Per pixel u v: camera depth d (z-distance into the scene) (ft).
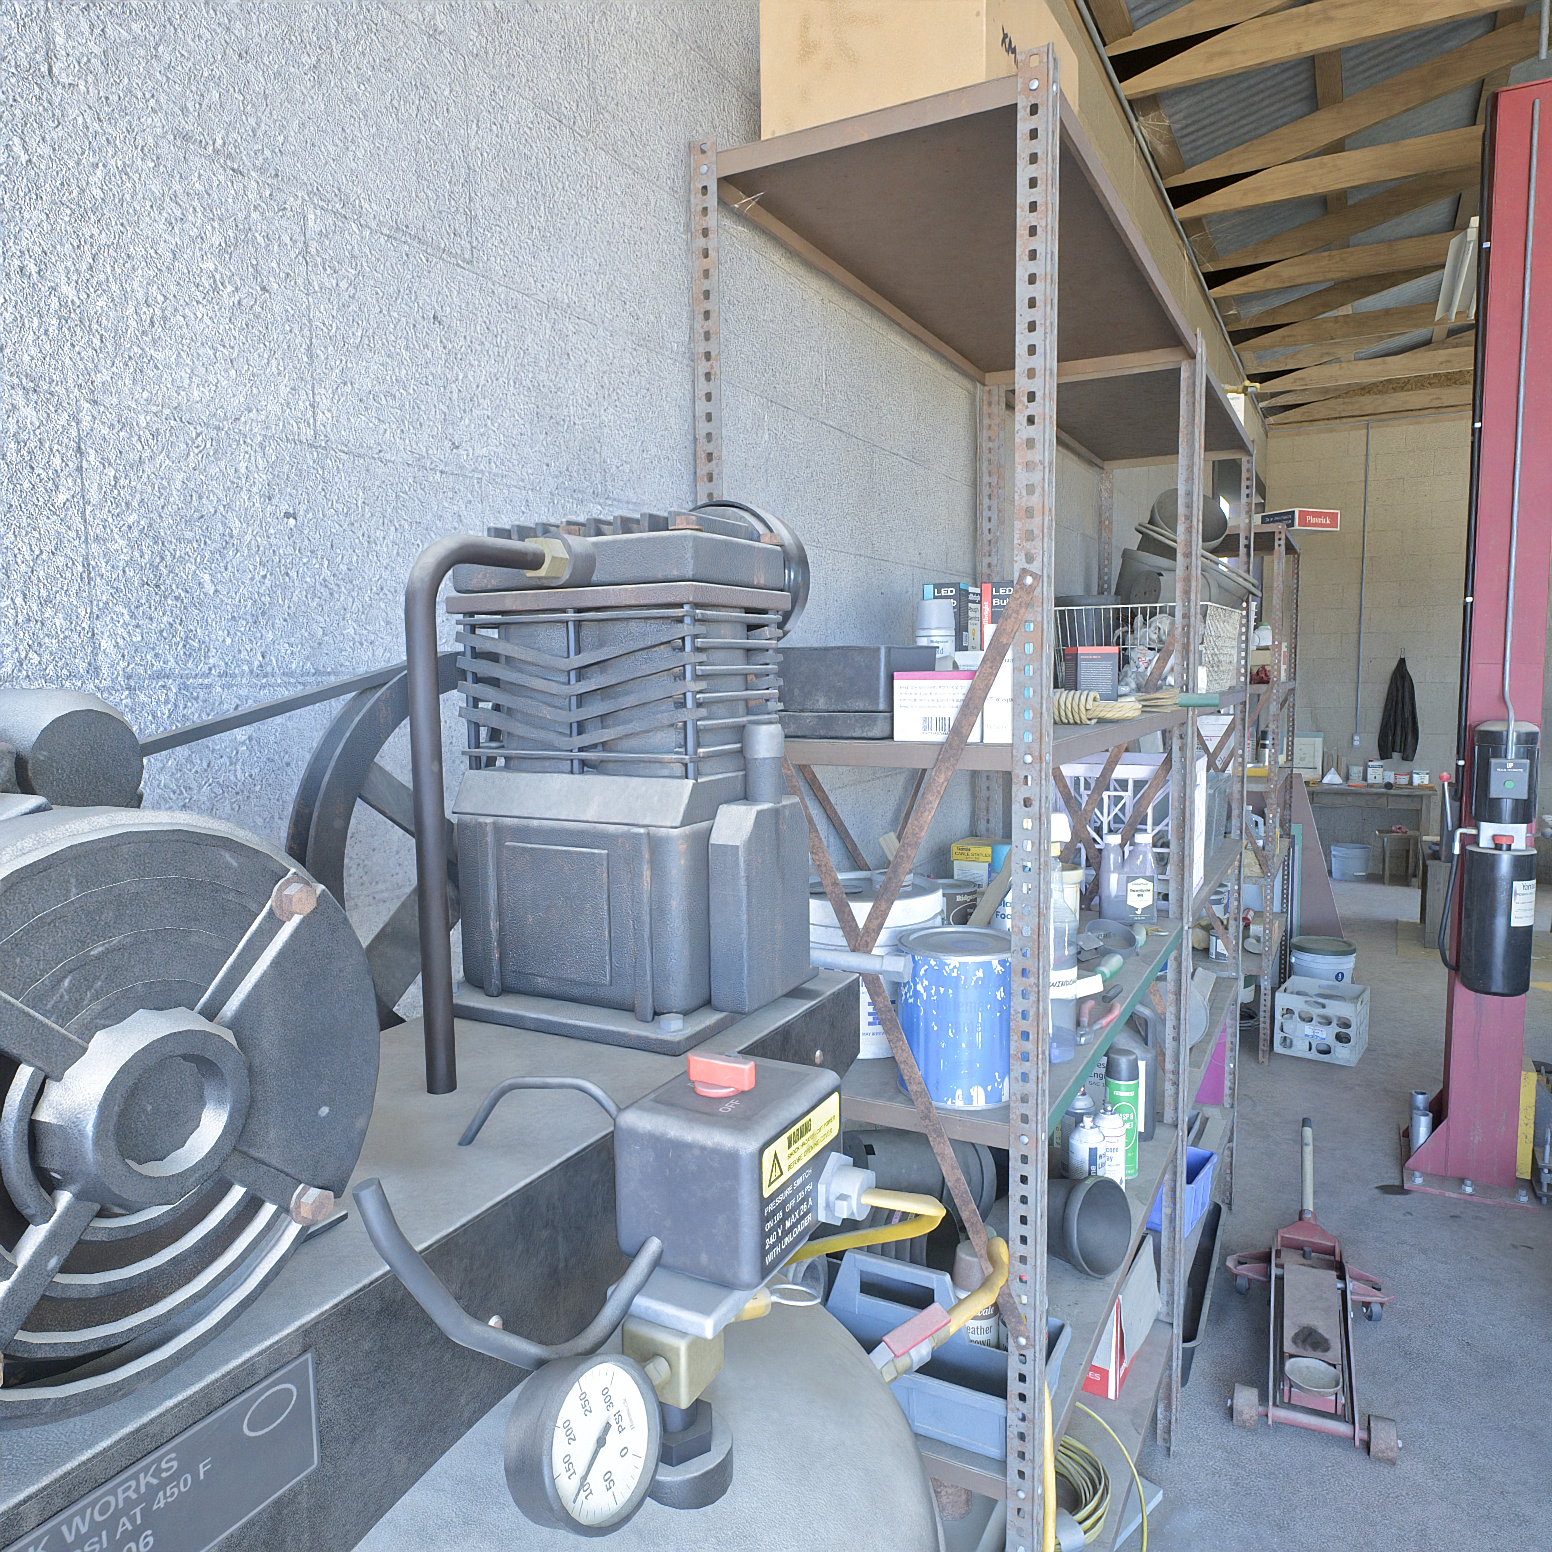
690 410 4.849
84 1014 1.004
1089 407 9.283
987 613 6.311
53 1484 1.033
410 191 3.413
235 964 1.134
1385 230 20.413
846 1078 4.925
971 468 8.248
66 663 2.561
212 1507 1.178
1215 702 7.332
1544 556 11.455
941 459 7.668
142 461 2.700
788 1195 1.549
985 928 4.962
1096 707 5.390
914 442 7.208
